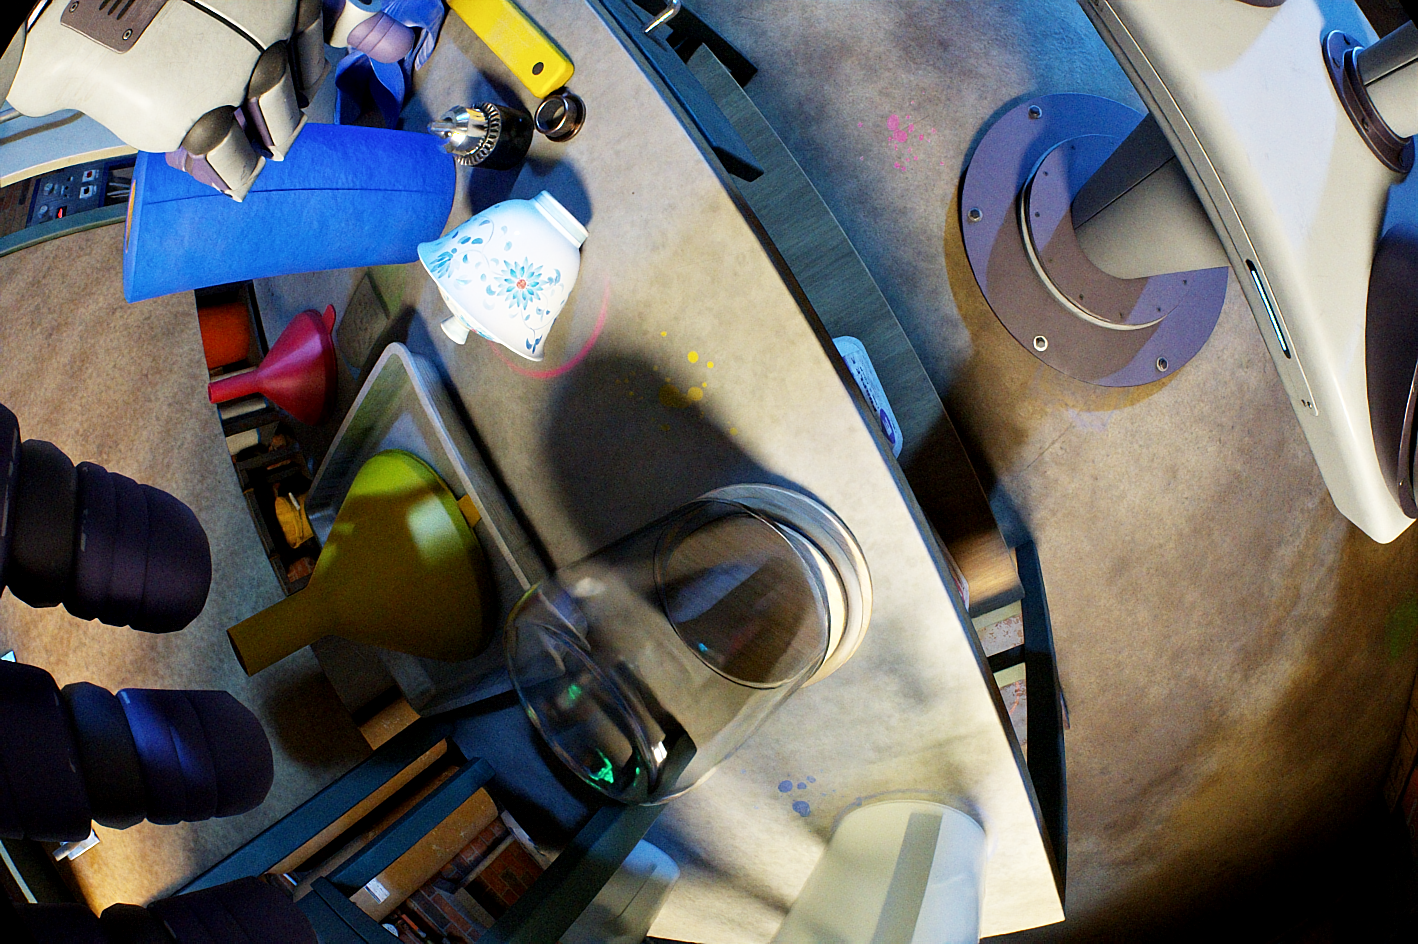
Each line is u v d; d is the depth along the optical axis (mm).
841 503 288
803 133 953
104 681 223
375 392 388
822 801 349
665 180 277
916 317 976
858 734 321
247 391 398
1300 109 101
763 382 287
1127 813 999
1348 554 612
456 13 297
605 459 341
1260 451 717
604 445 338
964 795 302
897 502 275
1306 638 699
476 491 350
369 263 325
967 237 854
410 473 400
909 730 306
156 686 275
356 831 1659
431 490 397
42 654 161
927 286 951
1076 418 894
